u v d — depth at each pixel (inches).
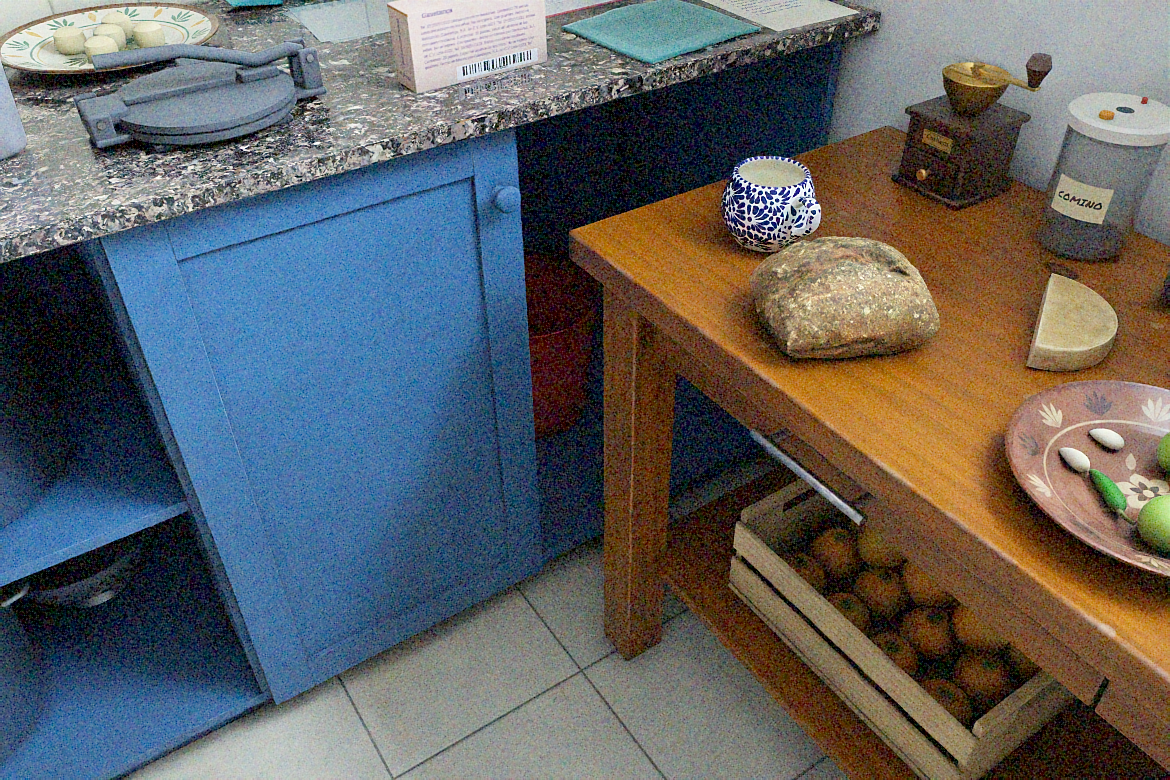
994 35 46.31
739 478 73.46
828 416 33.07
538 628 62.37
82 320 57.67
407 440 50.24
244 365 42.31
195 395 41.34
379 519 52.10
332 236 41.48
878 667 44.47
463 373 50.04
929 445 31.84
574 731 56.43
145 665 56.24
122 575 57.87
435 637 61.86
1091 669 29.49
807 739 55.91
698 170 68.65
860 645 45.06
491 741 55.95
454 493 54.45
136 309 37.85
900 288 34.61
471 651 60.98
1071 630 26.78
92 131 36.88
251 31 49.62
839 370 35.16
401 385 48.06
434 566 56.77
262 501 46.85
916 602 49.67
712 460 70.03
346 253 42.31
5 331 42.32
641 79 44.51
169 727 52.99
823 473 37.50
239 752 55.51
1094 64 42.70
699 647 61.10
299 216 39.77
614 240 42.97
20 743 51.90
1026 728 44.86
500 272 47.50
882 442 31.97
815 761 54.81
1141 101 39.30
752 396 35.94
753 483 60.69
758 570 50.56
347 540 51.55
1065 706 47.44
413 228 43.63
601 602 64.03
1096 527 28.30
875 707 45.85
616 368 47.09
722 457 70.28
